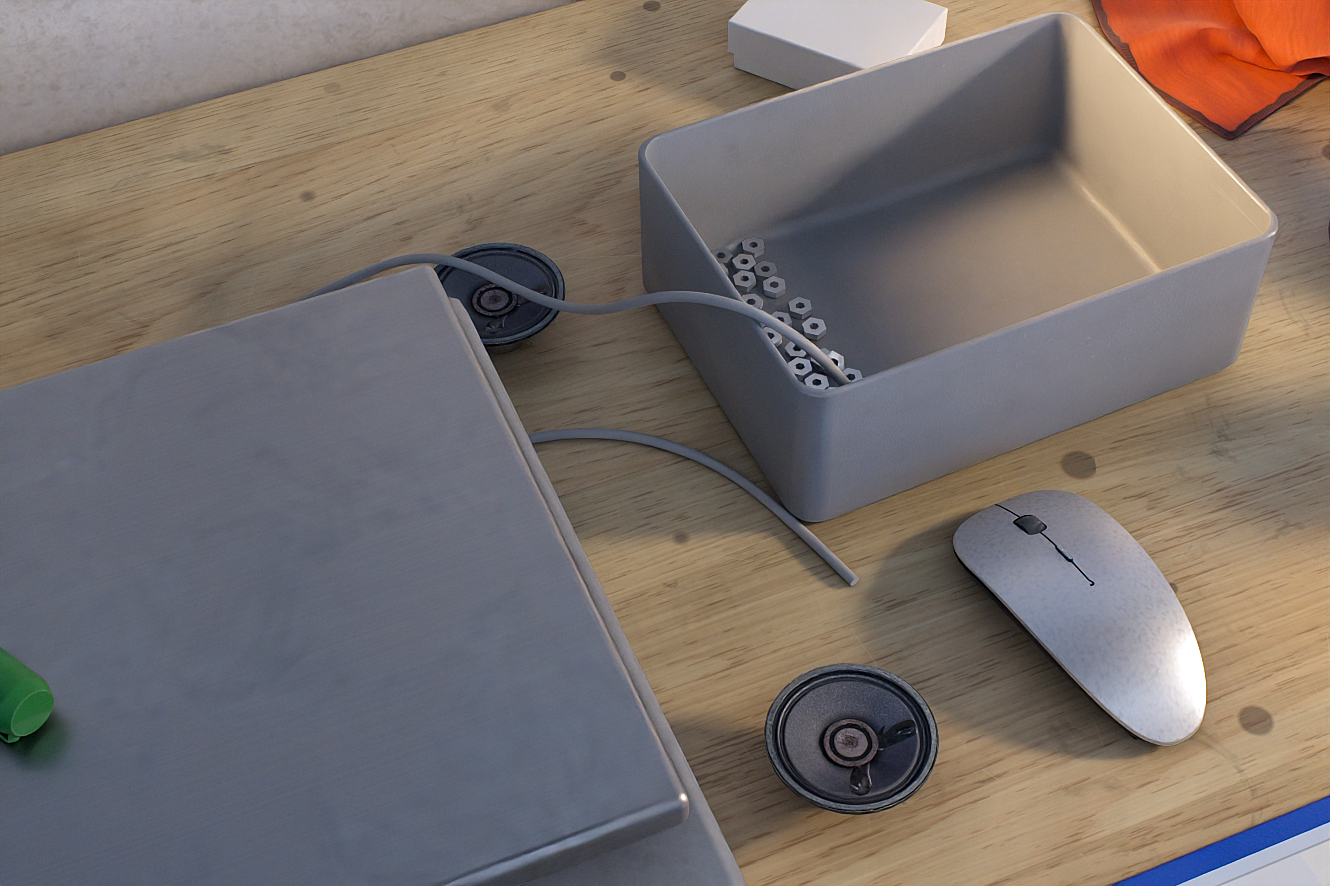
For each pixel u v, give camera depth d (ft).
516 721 1.753
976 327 2.545
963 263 2.624
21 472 1.957
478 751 1.733
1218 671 2.200
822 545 2.311
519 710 1.760
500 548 1.882
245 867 1.662
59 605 1.848
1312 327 2.547
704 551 2.326
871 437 2.249
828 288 2.598
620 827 1.687
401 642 1.812
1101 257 2.626
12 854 1.675
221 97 2.902
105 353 2.560
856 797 2.024
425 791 1.708
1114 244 2.642
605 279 2.631
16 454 1.972
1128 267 2.612
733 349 2.325
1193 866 2.027
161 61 2.934
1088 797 2.098
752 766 2.132
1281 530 2.329
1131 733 2.119
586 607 1.834
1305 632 2.232
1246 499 2.361
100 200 2.756
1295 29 2.823
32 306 2.620
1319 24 2.825
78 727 1.758
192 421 1.997
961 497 2.372
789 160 2.579
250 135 2.841
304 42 3.011
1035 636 2.156
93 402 2.017
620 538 2.342
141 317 2.602
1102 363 2.347
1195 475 2.388
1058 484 2.383
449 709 1.763
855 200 2.689
